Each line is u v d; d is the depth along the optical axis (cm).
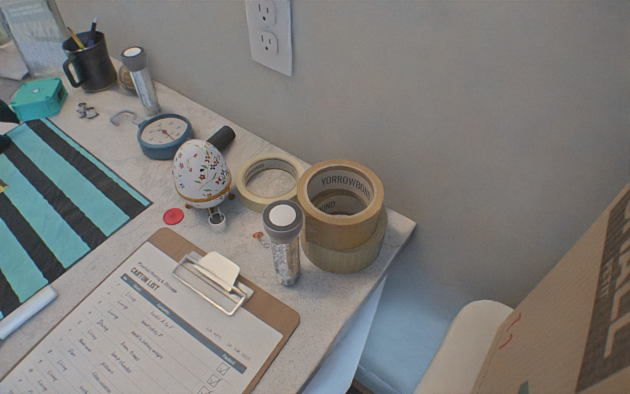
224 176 46.7
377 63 39.2
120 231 48.5
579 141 30.8
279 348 38.7
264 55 48.3
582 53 26.6
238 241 47.9
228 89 59.3
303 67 46.2
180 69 64.7
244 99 58.2
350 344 60.4
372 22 36.6
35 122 63.7
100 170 55.8
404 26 34.7
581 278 25.4
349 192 47.0
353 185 45.6
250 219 50.3
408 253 56.1
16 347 37.5
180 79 66.9
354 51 40.0
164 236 47.8
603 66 26.2
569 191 34.1
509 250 43.3
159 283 43.2
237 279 43.9
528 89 31.1
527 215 38.8
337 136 50.0
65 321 39.5
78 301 41.7
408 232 49.3
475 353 42.6
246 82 55.2
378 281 45.7
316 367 38.5
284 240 35.7
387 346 81.9
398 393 95.1
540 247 40.2
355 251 41.6
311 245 43.2
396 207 51.4
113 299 41.6
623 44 24.4
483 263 47.4
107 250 46.5
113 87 71.1
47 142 60.1
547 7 26.3
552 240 38.6
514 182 37.5
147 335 39.0
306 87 48.0
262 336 39.4
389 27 35.8
